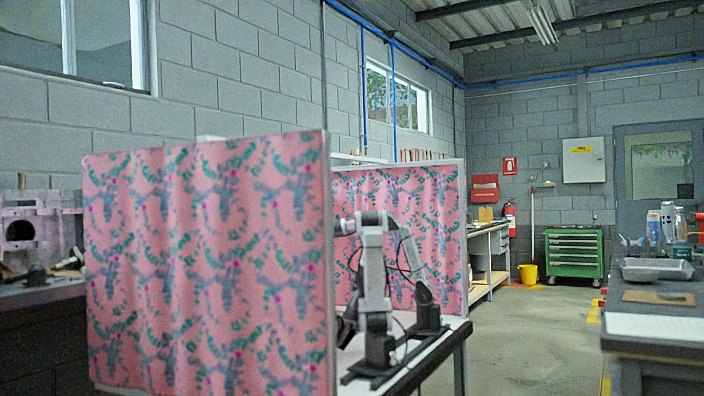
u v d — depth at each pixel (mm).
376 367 1361
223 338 1170
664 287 1677
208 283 1196
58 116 2090
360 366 1379
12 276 1539
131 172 1332
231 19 3037
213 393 1191
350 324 1505
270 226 1113
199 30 2803
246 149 1146
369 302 1380
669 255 2480
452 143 6948
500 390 3111
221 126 2934
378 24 4771
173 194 1250
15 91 1946
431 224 2102
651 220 3018
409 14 5637
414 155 5604
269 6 3372
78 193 1965
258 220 1132
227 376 1166
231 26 3035
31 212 1789
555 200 6942
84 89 2194
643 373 1106
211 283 1188
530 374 3371
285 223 1082
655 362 1095
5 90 1915
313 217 1048
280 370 1103
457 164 2055
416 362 1489
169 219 1269
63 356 2084
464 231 2003
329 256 1056
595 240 6234
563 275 6443
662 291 1613
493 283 5809
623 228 6548
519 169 7171
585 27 6578
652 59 6369
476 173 7467
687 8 5956
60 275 1677
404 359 1368
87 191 1403
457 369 1990
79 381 2141
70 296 1485
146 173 1294
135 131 2416
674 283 1744
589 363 3557
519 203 7175
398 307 2194
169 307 1278
